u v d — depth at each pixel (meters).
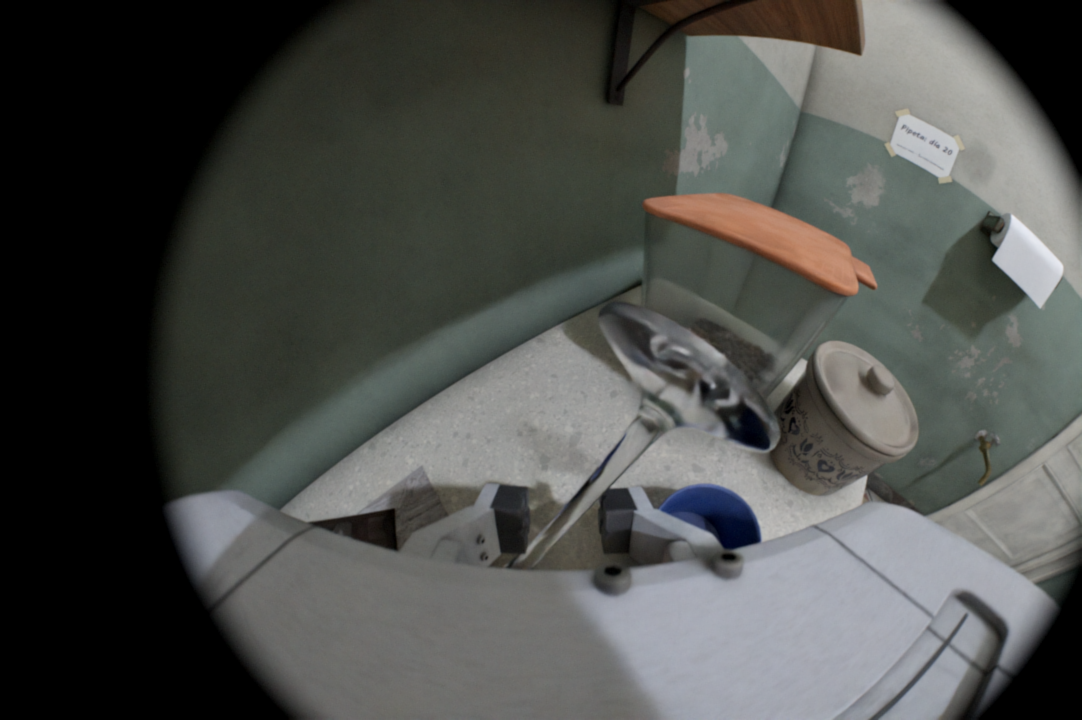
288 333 0.109
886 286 0.635
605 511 0.074
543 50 0.124
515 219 0.235
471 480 0.213
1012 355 0.344
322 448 0.168
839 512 0.221
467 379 0.290
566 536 0.195
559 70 0.149
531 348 0.336
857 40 0.073
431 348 0.242
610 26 0.132
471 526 0.056
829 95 0.415
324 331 0.138
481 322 0.278
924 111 0.252
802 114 0.510
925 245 0.475
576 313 0.399
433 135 0.125
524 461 0.236
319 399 0.153
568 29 0.117
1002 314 0.343
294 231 0.082
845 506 0.226
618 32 0.137
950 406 0.588
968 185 0.278
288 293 0.098
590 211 0.300
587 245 0.333
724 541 0.194
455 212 0.184
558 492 0.221
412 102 0.095
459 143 0.145
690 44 0.192
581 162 0.243
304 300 0.112
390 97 0.080
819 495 0.233
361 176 0.104
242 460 0.083
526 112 0.164
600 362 0.333
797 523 0.215
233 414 0.073
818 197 0.649
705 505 0.202
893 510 0.051
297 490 0.146
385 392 0.217
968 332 0.463
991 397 0.442
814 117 0.493
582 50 0.143
